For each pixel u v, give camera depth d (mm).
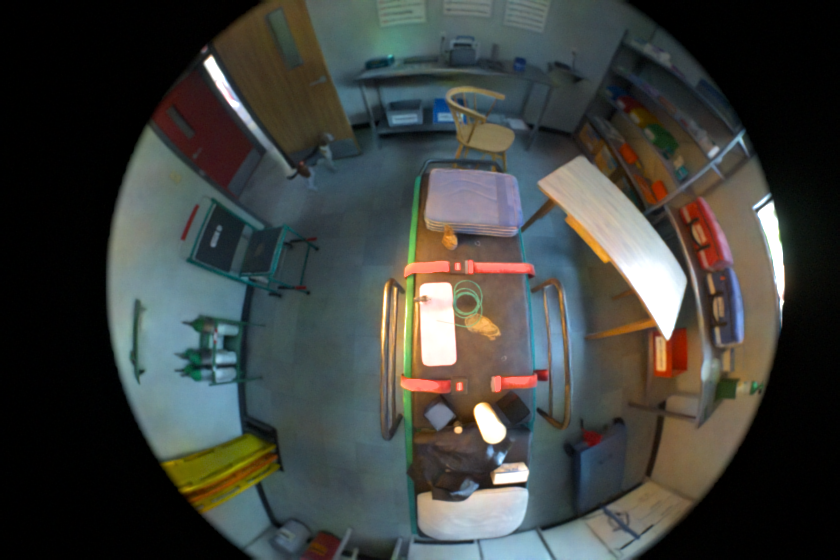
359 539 769
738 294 388
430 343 654
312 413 1171
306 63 760
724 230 553
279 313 1397
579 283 1480
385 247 1565
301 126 1362
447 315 682
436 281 722
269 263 1000
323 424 1150
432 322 675
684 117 560
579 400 1204
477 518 377
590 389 1225
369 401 1224
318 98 1130
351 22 715
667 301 681
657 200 1171
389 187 1757
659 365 981
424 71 1087
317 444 1093
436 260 746
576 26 608
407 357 714
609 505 731
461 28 920
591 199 844
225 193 993
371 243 1577
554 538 612
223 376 841
